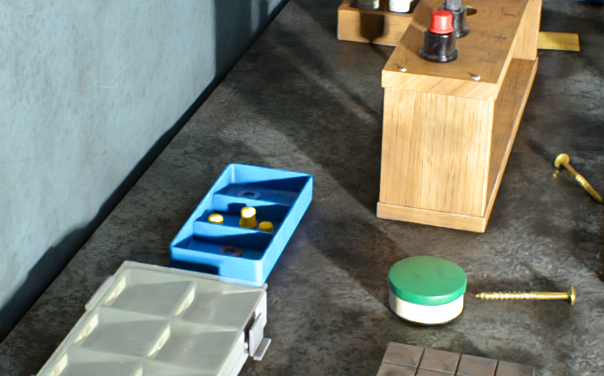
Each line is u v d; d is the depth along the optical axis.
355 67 1.402
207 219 1.102
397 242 1.083
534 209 1.134
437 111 1.061
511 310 0.996
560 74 1.392
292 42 1.462
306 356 0.942
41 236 1.025
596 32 1.498
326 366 0.931
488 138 1.059
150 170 1.190
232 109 1.306
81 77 1.057
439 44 1.068
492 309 0.997
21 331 0.966
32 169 0.993
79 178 1.080
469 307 0.999
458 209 1.094
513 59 1.389
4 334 0.985
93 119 1.092
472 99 1.048
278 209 1.098
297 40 1.468
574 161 1.215
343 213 1.125
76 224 1.087
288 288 1.020
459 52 1.093
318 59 1.420
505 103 1.291
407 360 0.900
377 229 1.101
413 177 1.093
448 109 1.058
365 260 1.058
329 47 1.451
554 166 1.205
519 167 1.203
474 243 1.083
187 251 1.021
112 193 1.154
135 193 1.152
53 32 0.996
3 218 0.958
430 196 1.096
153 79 1.212
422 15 1.168
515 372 0.889
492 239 1.089
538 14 1.364
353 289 1.020
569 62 1.420
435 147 1.075
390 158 1.091
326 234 1.093
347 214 1.123
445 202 1.095
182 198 1.145
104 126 1.116
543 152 1.230
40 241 1.024
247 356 0.936
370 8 1.464
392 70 1.059
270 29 1.496
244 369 0.927
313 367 0.930
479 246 1.079
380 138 1.253
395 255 1.065
